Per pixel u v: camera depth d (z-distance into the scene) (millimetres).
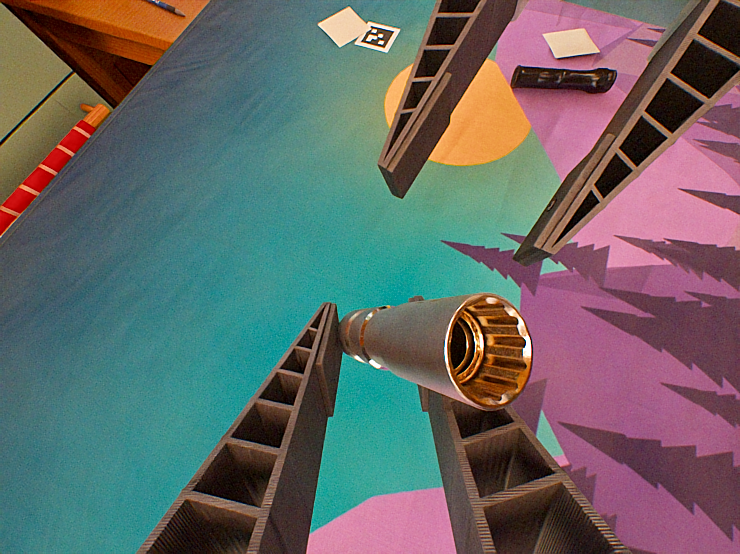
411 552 236
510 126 375
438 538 238
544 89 393
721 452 251
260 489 60
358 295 308
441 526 241
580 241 319
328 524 244
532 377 276
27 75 502
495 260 316
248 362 290
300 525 56
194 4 565
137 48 631
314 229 336
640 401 266
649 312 291
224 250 332
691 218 323
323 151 373
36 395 287
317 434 73
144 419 276
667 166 346
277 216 344
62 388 289
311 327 89
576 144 362
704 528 234
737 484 243
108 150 387
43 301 320
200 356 294
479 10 74
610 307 294
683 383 269
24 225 353
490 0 76
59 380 291
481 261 316
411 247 324
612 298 297
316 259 324
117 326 307
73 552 245
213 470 51
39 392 288
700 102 61
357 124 386
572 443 257
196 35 457
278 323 302
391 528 242
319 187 355
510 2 89
